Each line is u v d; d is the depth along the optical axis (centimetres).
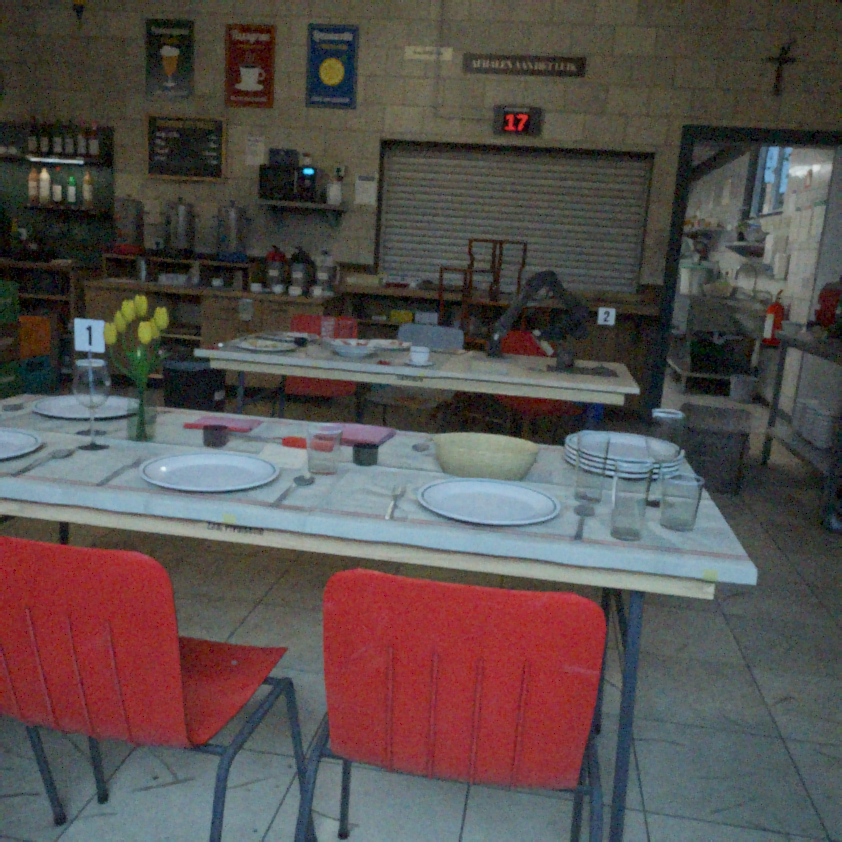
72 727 123.8
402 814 182.3
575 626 105.8
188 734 121.4
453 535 142.5
